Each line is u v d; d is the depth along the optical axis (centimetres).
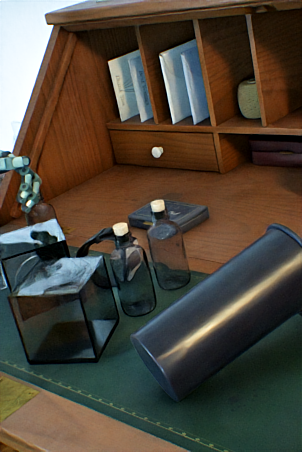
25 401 67.5
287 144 107.9
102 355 71.8
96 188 119.8
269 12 101.7
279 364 64.3
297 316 70.8
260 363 65.0
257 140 111.5
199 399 62.1
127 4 105.1
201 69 107.5
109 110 126.9
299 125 101.7
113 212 107.9
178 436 58.3
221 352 60.1
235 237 90.7
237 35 111.4
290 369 63.3
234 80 112.2
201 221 97.1
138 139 122.9
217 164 113.4
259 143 111.3
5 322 82.7
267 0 89.9
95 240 82.8
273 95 104.8
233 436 57.0
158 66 117.2
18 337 78.8
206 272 83.6
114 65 122.7
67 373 70.2
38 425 63.8
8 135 184.7
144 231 98.7
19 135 115.0
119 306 80.4
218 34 108.0
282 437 55.7
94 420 62.7
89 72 122.6
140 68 120.6
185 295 62.6
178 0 98.6
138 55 126.6
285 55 105.8
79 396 66.3
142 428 60.2
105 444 59.5
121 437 59.8
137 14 104.6
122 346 72.6
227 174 112.6
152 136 120.3
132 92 126.6
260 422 57.8
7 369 73.3
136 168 125.2
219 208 100.6
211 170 114.7
